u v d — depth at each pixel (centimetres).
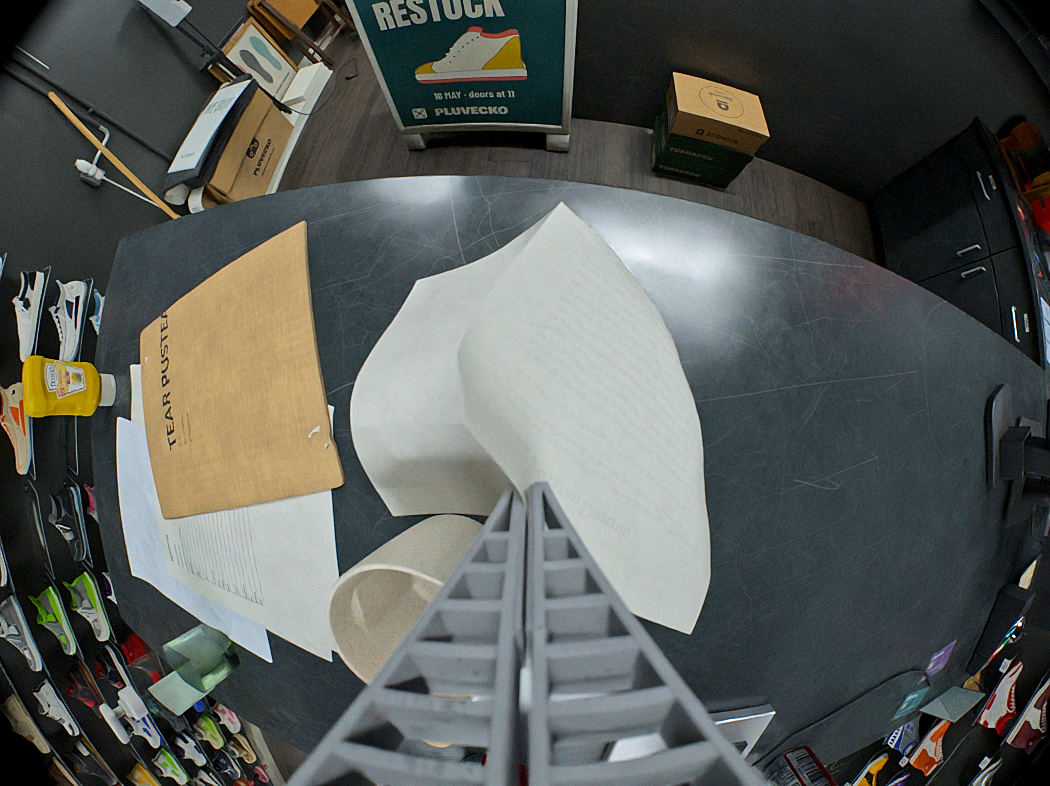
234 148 99.3
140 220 80.5
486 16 69.6
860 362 22.6
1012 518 18.8
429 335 18.9
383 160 135.1
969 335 21.7
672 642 22.5
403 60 85.4
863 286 22.8
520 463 10.4
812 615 21.9
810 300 23.1
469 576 7.0
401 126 118.2
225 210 25.8
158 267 26.2
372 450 17.4
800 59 65.8
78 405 19.4
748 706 21.7
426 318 20.3
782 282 23.2
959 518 21.0
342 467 24.1
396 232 24.6
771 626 22.1
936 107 46.4
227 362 24.4
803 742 20.8
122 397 25.9
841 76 63.2
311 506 24.0
